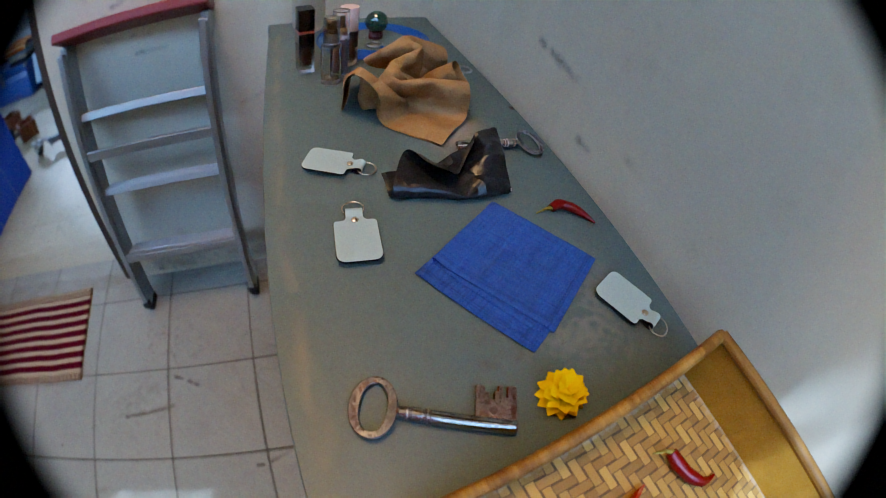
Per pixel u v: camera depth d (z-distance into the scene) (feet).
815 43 0.705
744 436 0.910
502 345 1.170
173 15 2.360
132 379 3.282
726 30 0.990
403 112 1.956
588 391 1.089
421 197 1.572
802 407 0.864
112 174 3.169
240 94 3.239
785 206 0.933
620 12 1.413
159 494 2.567
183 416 3.187
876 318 0.636
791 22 0.757
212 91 2.773
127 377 3.278
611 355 1.183
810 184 0.836
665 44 1.252
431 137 1.835
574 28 1.705
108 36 2.299
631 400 0.862
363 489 0.831
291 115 1.878
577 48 1.723
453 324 1.201
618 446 0.957
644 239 1.559
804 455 0.695
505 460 0.927
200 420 3.209
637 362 1.172
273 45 2.515
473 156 1.695
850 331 0.721
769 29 0.838
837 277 0.771
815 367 0.834
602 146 1.713
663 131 1.368
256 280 4.305
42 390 2.776
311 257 1.299
